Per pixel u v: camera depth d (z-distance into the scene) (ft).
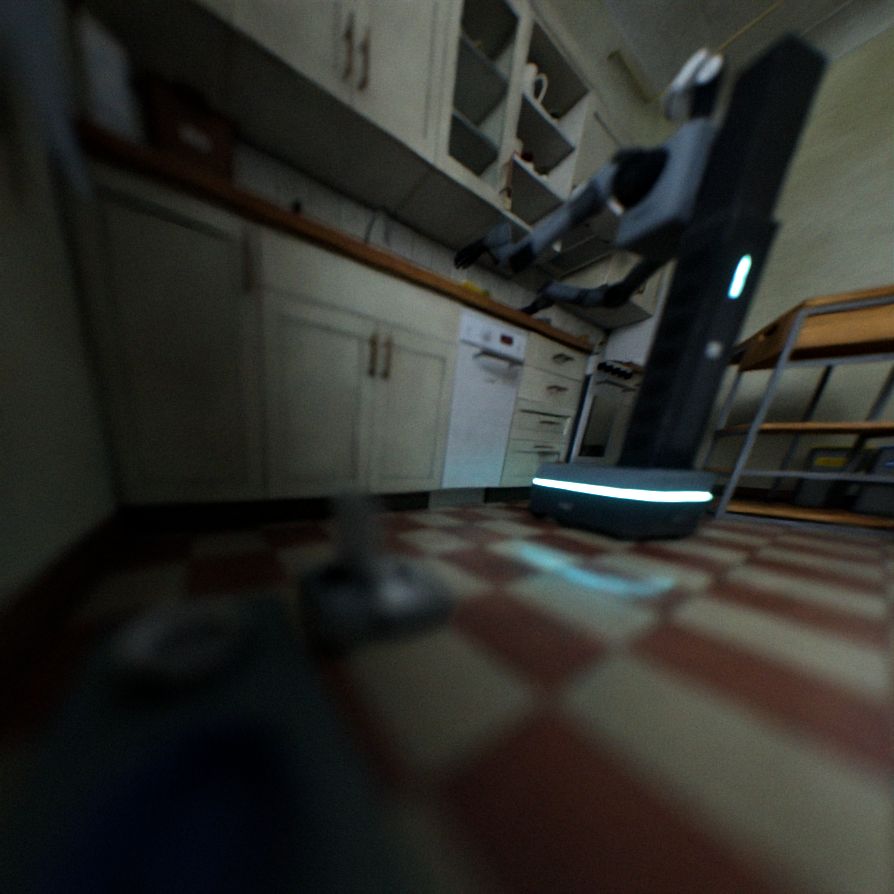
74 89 2.381
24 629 1.091
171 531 2.815
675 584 2.102
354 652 1.267
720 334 2.737
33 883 0.572
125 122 2.005
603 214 5.036
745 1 5.781
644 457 3.063
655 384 2.956
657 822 0.717
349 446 3.321
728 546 3.118
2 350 1.182
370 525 1.197
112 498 2.332
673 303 2.806
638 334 7.773
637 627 1.545
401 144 3.508
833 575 2.407
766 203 2.527
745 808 0.754
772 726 0.994
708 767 0.851
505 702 1.045
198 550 2.372
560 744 0.901
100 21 2.574
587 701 1.064
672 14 5.956
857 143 6.045
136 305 2.157
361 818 0.693
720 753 0.894
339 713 0.975
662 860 0.650
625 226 3.072
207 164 2.298
